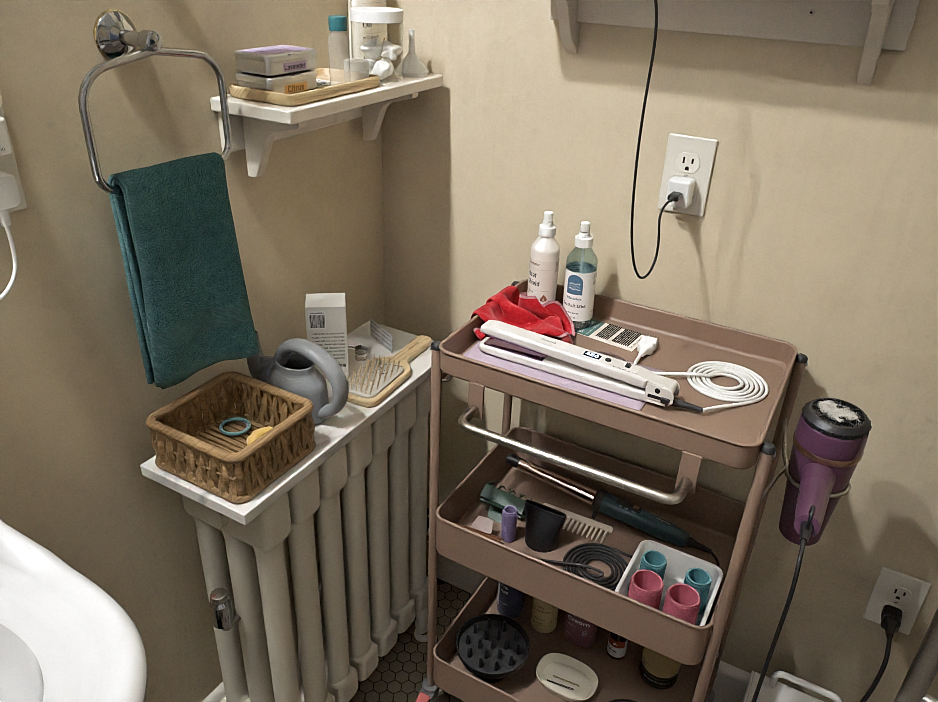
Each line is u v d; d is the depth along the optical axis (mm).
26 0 766
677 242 1161
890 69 936
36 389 891
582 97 1144
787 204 1060
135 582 1116
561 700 1369
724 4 986
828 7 931
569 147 1187
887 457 1132
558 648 1469
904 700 1064
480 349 1113
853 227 1029
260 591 1086
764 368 1109
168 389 1072
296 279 1255
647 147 1126
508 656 1377
